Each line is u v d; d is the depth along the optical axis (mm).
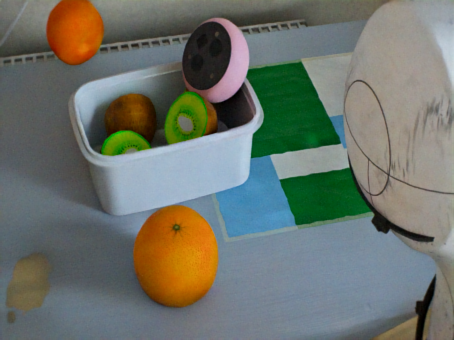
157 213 744
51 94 983
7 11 1118
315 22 1244
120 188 825
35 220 839
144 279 732
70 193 867
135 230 832
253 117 854
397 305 772
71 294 773
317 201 865
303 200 866
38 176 884
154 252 721
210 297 774
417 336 505
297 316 761
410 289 786
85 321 752
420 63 334
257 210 854
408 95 336
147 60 1035
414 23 342
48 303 765
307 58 1044
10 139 925
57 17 905
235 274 794
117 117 877
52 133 934
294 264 805
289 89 998
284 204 861
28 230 829
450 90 326
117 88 894
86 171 891
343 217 850
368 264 807
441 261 385
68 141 925
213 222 842
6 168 892
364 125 357
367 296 779
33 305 762
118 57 1039
